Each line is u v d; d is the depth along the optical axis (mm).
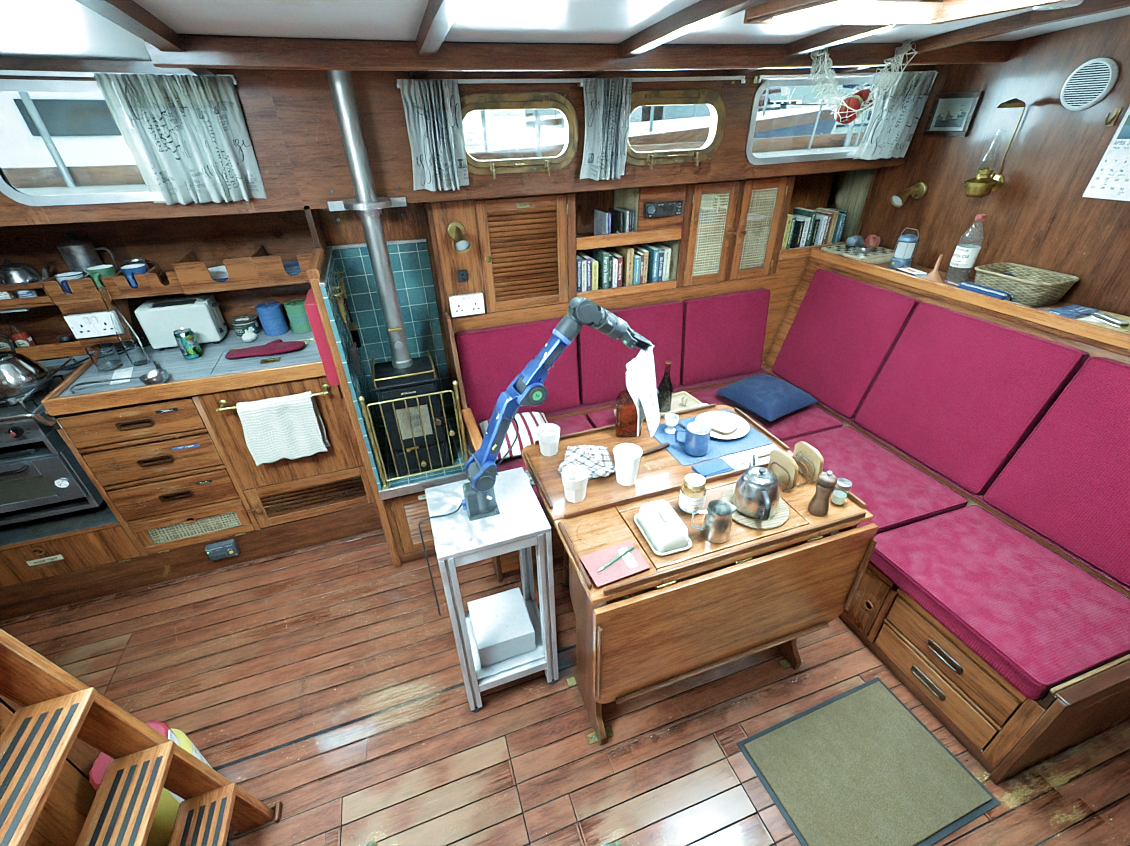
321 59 1335
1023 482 1786
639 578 1227
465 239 1948
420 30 1261
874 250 2589
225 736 1678
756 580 1352
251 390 1958
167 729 1384
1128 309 1830
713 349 2679
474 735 1655
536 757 1595
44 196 1521
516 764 1580
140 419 1876
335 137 1675
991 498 1875
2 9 1047
